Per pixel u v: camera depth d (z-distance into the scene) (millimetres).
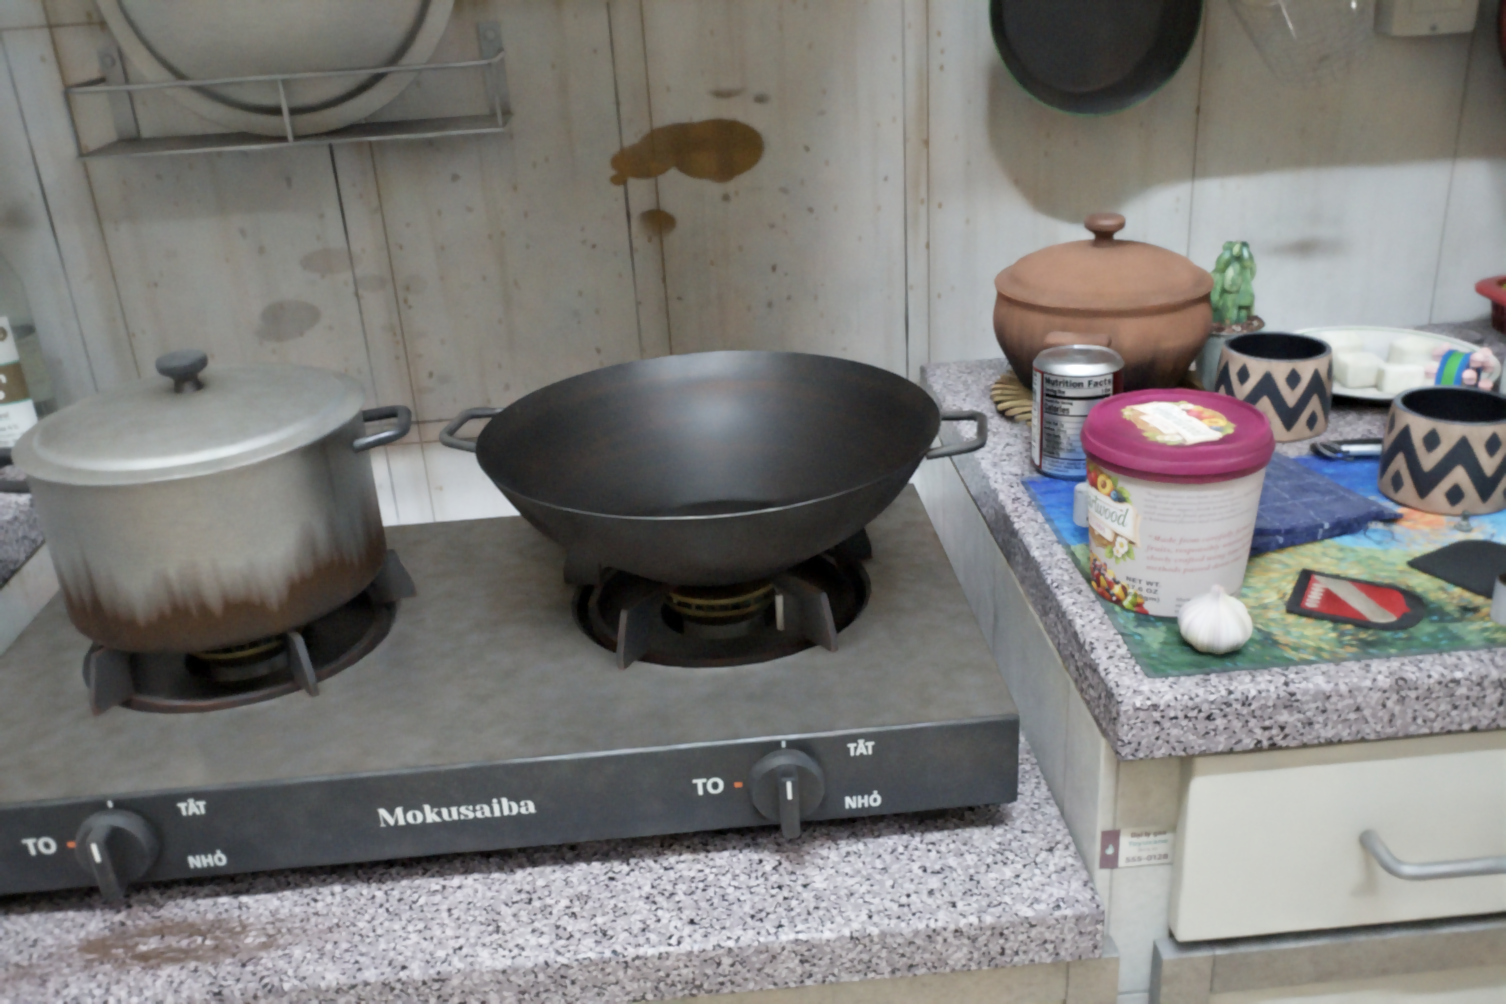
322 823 830
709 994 809
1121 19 1176
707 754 829
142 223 1207
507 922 823
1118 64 1185
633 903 832
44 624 1027
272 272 1232
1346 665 767
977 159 1234
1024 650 966
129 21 1090
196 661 1011
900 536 1079
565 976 796
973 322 1297
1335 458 1018
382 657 949
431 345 1270
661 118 1200
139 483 822
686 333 1282
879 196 1242
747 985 808
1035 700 945
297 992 787
